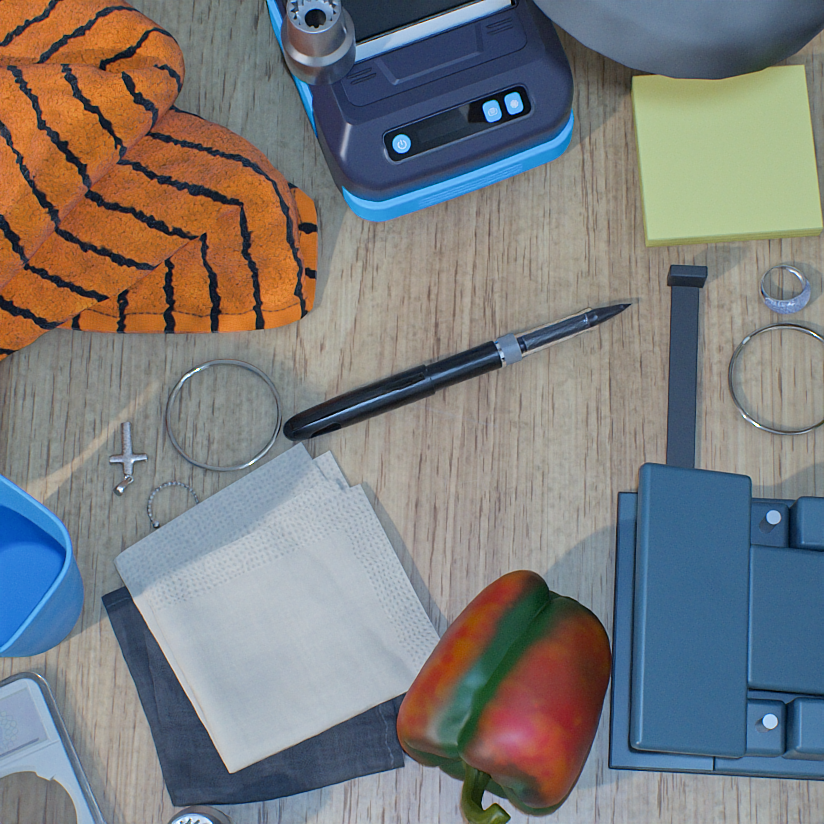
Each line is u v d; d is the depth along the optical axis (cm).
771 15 56.0
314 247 88.7
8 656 80.2
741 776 83.5
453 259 89.1
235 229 86.3
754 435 87.0
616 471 86.8
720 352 87.9
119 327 88.2
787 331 88.1
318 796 83.8
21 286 87.7
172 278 88.5
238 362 87.8
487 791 83.7
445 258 89.1
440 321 88.5
